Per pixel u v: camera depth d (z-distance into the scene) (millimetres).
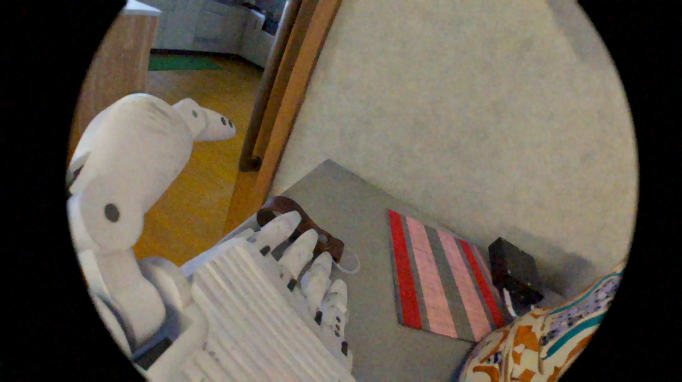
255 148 486
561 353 113
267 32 3804
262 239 118
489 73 292
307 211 257
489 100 303
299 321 81
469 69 297
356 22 314
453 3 275
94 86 891
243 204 549
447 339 199
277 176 437
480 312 241
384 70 326
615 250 313
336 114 366
